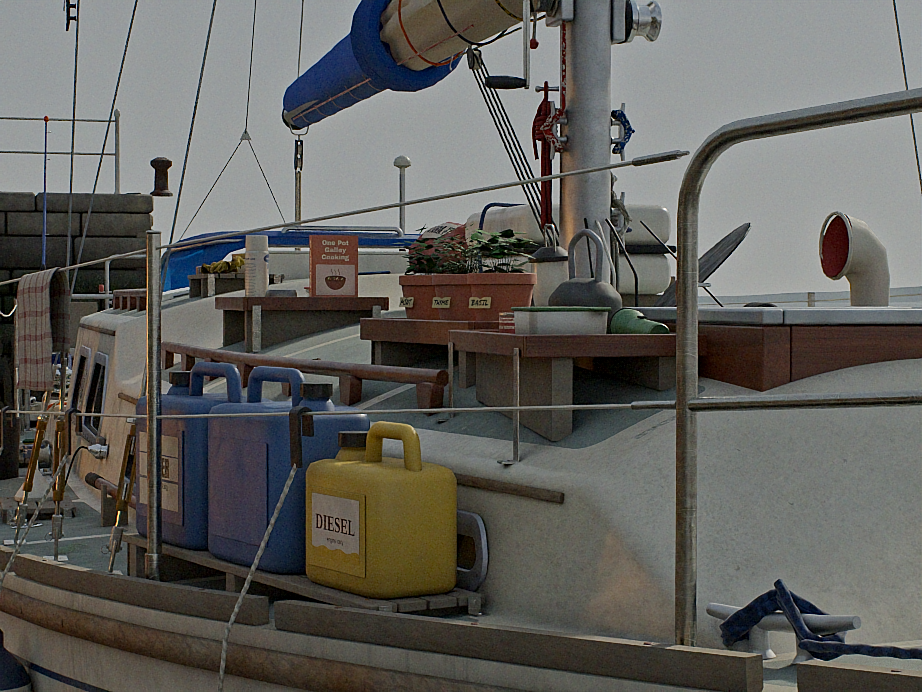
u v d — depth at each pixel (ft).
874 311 8.656
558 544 8.435
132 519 15.102
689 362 6.933
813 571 7.659
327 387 9.623
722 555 7.738
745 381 8.701
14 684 11.561
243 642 9.073
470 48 16.615
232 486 9.856
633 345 9.038
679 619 6.970
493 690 7.456
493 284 10.805
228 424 9.898
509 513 8.855
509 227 16.188
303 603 8.728
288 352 14.691
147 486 10.416
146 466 10.870
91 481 15.594
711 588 7.573
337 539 8.956
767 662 7.082
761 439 8.276
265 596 9.916
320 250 16.487
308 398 9.625
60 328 12.476
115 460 16.636
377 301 15.782
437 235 19.413
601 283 10.042
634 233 16.013
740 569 7.664
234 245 21.713
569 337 8.949
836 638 6.894
